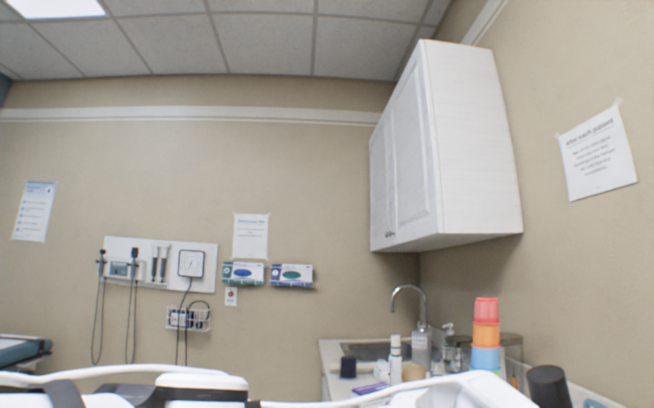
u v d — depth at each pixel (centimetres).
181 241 192.3
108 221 191.0
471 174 103.3
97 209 192.3
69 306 174.0
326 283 193.1
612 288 62.8
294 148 214.4
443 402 26.8
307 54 204.4
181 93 219.2
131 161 203.0
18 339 142.7
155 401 18.7
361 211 206.7
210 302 184.2
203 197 200.9
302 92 226.2
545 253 87.9
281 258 195.0
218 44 191.4
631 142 59.8
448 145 105.4
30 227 184.1
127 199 196.1
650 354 53.0
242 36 185.4
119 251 185.1
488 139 107.5
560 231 82.1
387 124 167.4
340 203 207.0
